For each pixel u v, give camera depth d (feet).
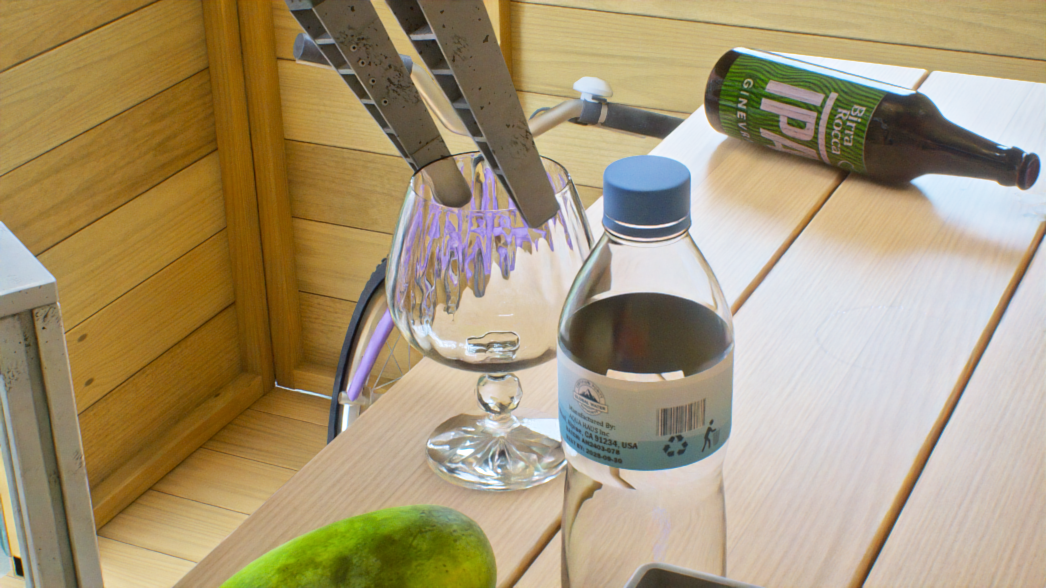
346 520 2.179
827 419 2.744
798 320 3.050
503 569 2.408
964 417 2.737
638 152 7.439
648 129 6.927
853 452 2.654
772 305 3.105
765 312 3.081
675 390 1.908
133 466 7.876
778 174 3.646
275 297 8.512
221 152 8.148
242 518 7.687
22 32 6.837
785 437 2.699
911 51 6.738
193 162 8.005
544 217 2.393
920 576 2.365
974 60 6.645
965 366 2.886
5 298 3.364
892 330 3.006
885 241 3.333
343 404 7.245
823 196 3.540
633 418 1.922
